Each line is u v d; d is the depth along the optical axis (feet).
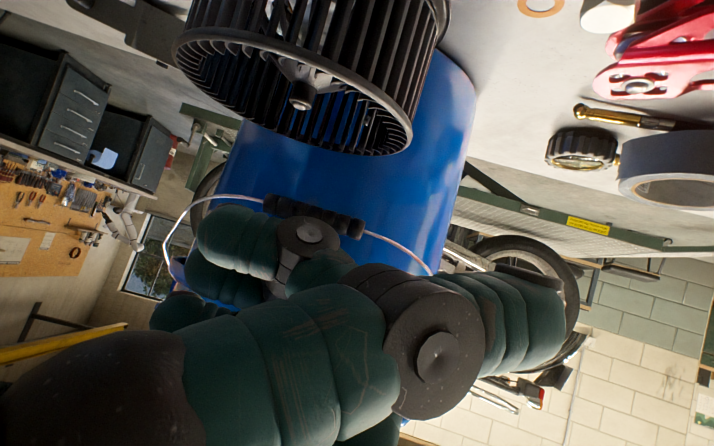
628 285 14.780
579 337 7.804
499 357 0.208
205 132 6.938
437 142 1.460
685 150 1.496
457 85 1.513
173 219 23.349
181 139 6.395
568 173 2.278
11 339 18.472
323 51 0.739
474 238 14.135
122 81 13.996
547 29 1.271
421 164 1.422
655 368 14.521
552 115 1.730
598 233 6.681
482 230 8.941
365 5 0.751
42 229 17.772
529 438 14.277
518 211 6.713
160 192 23.596
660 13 1.058
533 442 14.267
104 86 15.296
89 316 22.844
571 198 12.100
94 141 17.375
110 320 22.911
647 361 14.541
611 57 1.270
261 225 0.315
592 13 0.891
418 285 0.190
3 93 12.790
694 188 1.724
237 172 1.459
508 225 7.767
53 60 12.895
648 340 14.606
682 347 14.591
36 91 12.803
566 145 1.776
